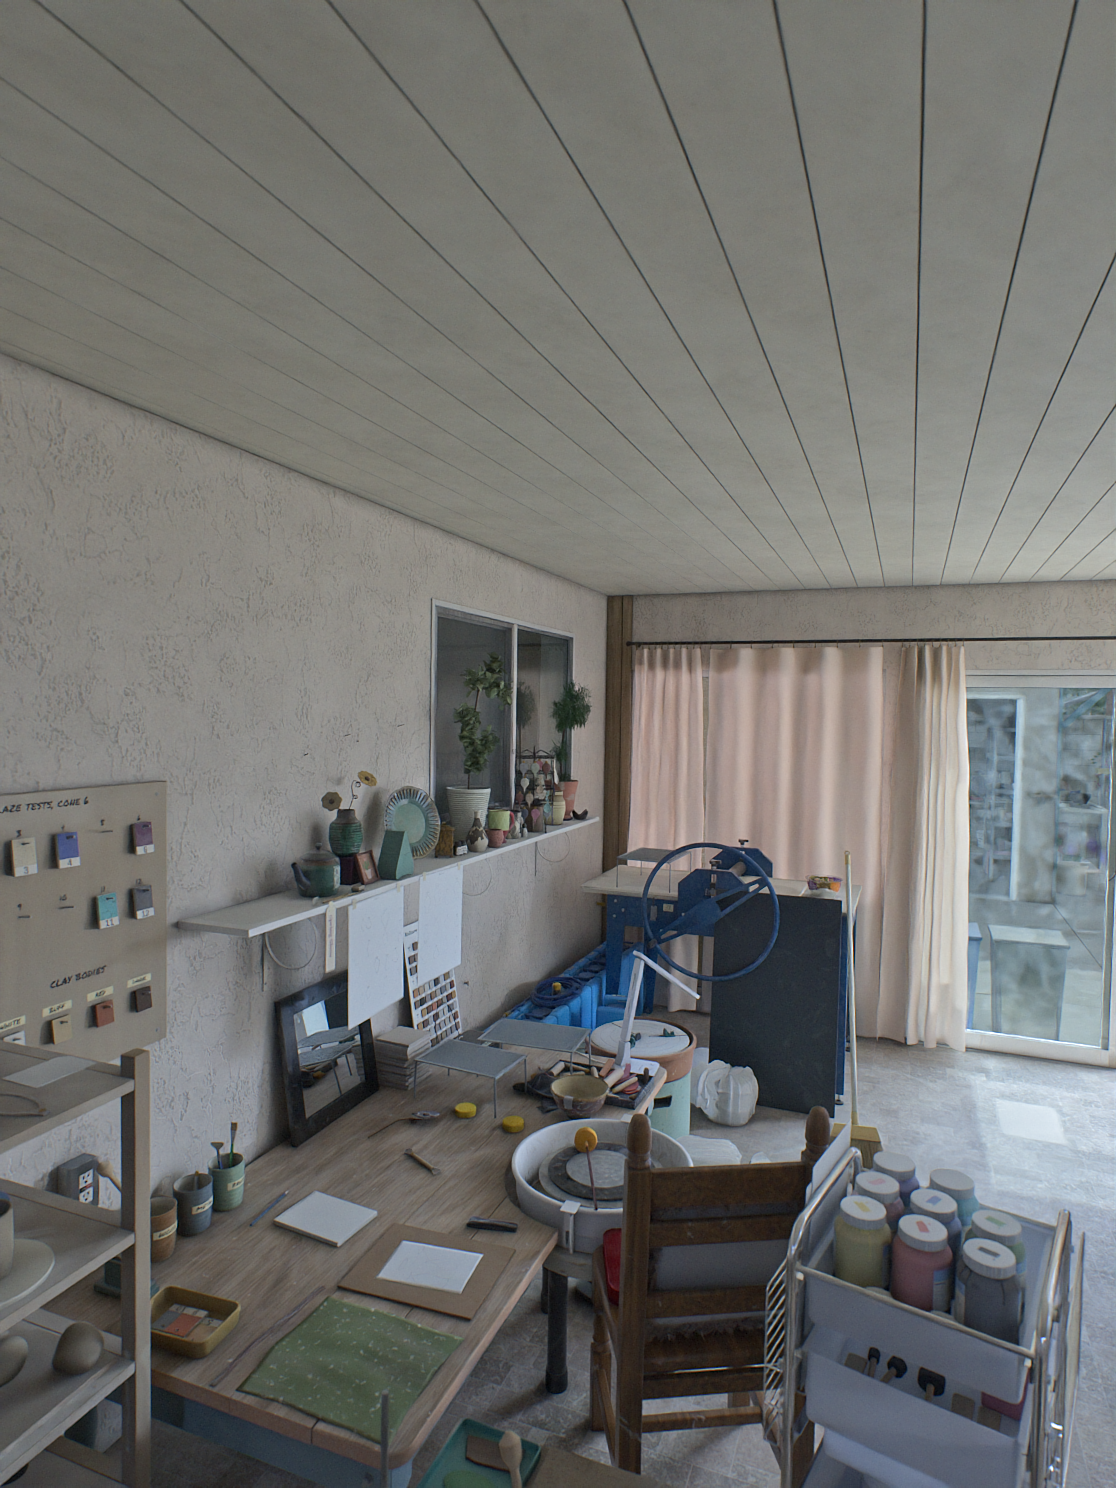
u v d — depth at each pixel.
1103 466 2.455
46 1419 1.456
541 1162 2.624
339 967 2.928
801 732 4.959
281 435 2.299
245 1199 2.334
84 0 0.886
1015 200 1.201
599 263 1.389
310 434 2.286
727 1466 2.091
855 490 2.762
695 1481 2.049
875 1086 4.251
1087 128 1.053
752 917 4.097
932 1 0.870
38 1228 1.589
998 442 2.257
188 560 2.267
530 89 1.009
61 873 1.931
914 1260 1.406
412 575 3.280
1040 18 0.888
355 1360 1.762
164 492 2.189
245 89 1.010
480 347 1.719
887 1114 3.954
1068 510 2.979
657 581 4.749
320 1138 2.671
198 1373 1.724
